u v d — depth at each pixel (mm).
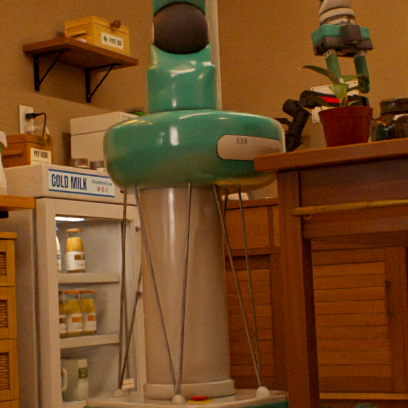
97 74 3899
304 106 4080
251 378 3900
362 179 1795
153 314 1991
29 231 2776
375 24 4159
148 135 1935
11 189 2816
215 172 1935
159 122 1927
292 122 4125
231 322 3962
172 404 1878
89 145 3597
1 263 2581
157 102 2014
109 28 3686
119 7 4070
